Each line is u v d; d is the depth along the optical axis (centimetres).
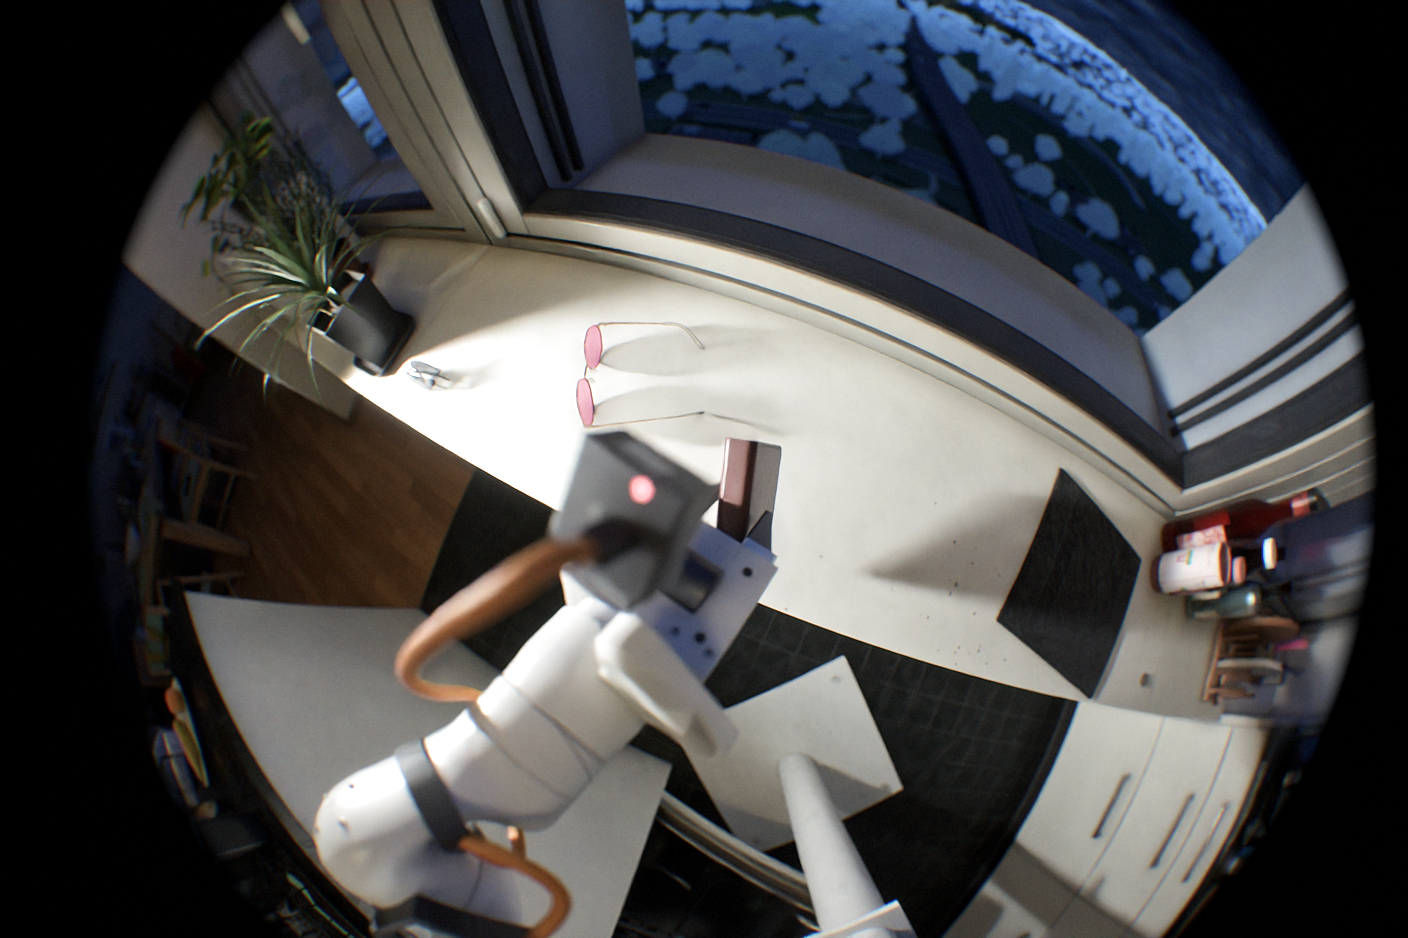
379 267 55.9
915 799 85.8
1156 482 36.2
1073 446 42.5
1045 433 43.9
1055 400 37.8
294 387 85.0
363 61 14.1
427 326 49.8
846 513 41.7
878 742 91.4
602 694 15.4
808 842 50.5
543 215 45.2
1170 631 34.9
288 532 106.7
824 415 44.8
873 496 42.2
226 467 87.7
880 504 41.9
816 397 45.4
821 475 42.9
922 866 76.7
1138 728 52.4
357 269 50.5
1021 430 44.5
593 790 63.8
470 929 5.2
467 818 9.1
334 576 102.8
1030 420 43.5
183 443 72.3
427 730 52.0
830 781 88.3
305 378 89.9
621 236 44.9
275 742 19.7
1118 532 39.9
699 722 14.7
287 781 16.3
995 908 50.4
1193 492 31.5
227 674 19.3
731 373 46.3
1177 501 35.5
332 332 34.3
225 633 24.5
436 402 45.8
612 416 44.8
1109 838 36.6
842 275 40.3
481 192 41.5
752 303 49.2
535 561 7.8
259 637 32.9
